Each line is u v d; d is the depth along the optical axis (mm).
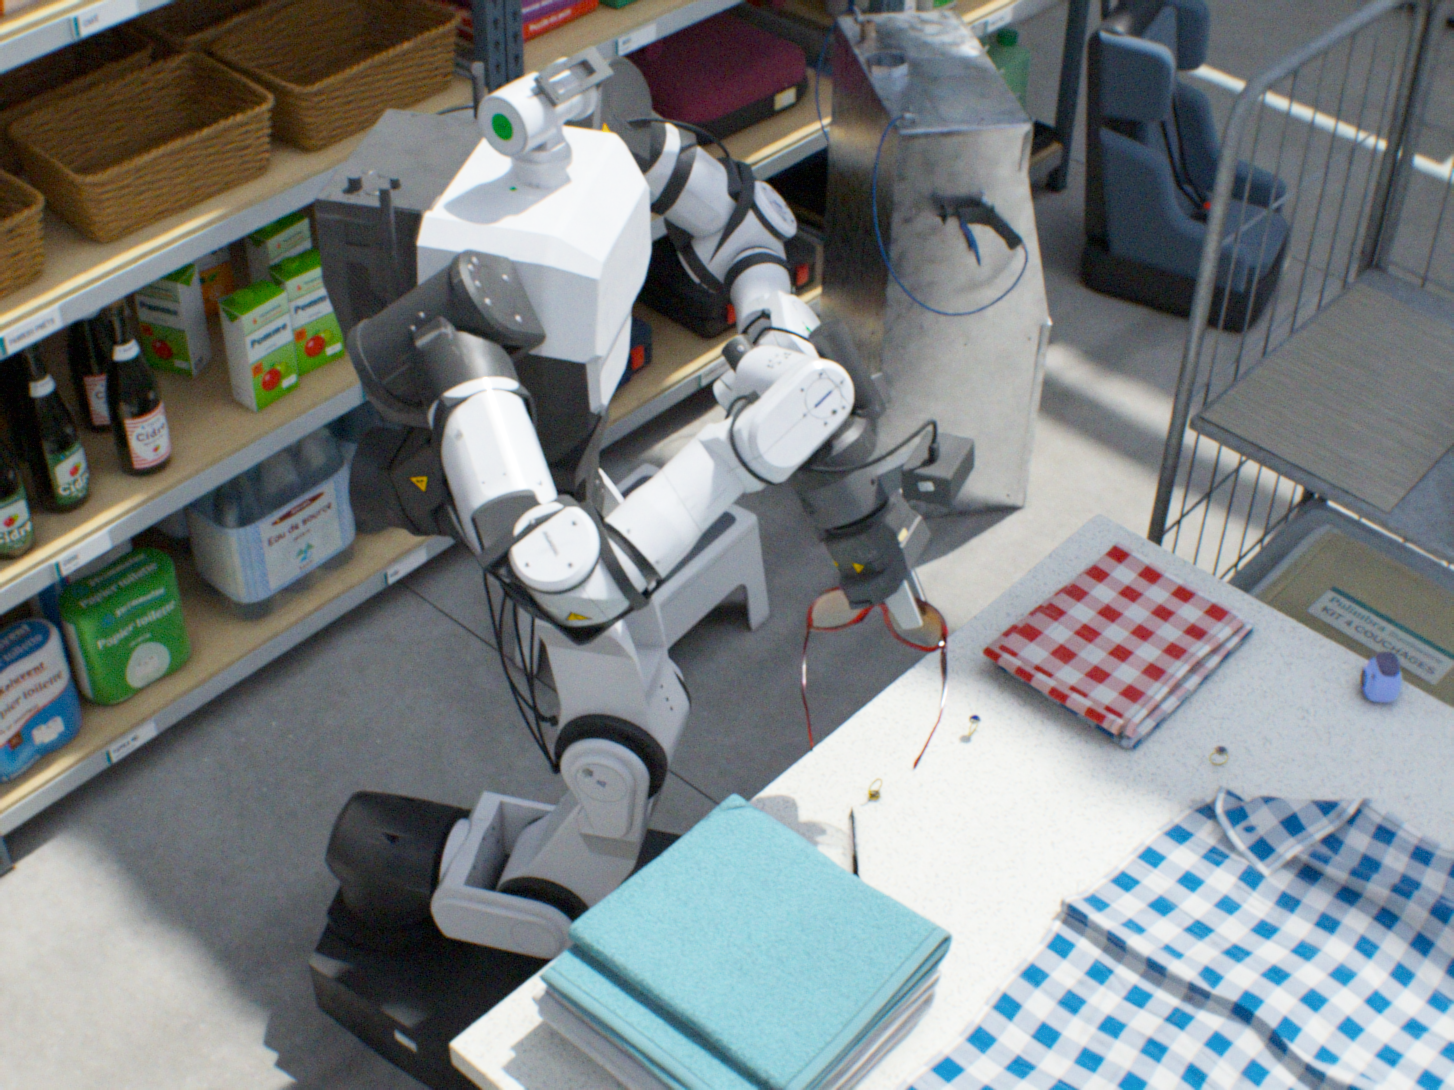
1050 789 1991
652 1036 1637
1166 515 2370
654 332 3957
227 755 3233
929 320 3433
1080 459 3883
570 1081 1715
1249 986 1800
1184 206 4326
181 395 3101
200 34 2944
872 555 1774
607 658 2301
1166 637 2120
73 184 2639
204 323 3127
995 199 3292
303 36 3045
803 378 1689
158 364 3145
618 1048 1678
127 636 3074
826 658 3439
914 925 1703
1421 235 4594
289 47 3032
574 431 2057
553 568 1658
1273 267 4246
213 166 2757
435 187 1935
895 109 3231
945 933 1698
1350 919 1861
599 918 1705
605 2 3284
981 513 3748
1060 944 1837
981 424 3610
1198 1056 1739
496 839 2737
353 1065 2775
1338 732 2057
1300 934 1847
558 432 2044
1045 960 1823
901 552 1800
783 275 2268
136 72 2846
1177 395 2257
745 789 3203
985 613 2191
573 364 1983
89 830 3097
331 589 3356
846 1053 1645
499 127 1872
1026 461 3688
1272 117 5025
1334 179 4785
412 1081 2758
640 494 1706
